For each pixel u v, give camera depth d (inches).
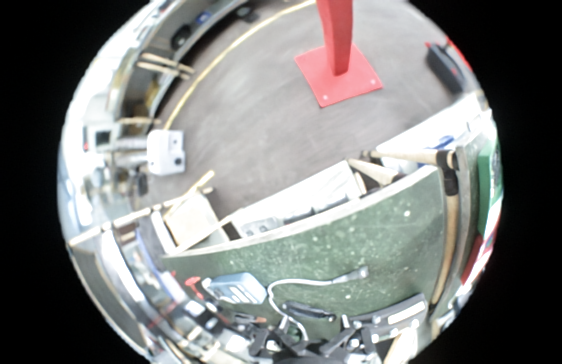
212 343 14.49
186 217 36.69
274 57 30.55
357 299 5.53
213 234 43.05
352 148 29.65
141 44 12.87
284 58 29.76
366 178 29.75
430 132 15.59
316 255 5.87
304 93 30.64
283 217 30.83
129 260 96.04
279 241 6.41
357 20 17.94
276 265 6.86
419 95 19.27
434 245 3.54
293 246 6.20
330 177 25.49
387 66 20.73
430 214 3.59
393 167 19.90
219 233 41.60
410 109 21.64
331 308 6.29
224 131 41.25
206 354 8.81
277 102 33.55
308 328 7.65
